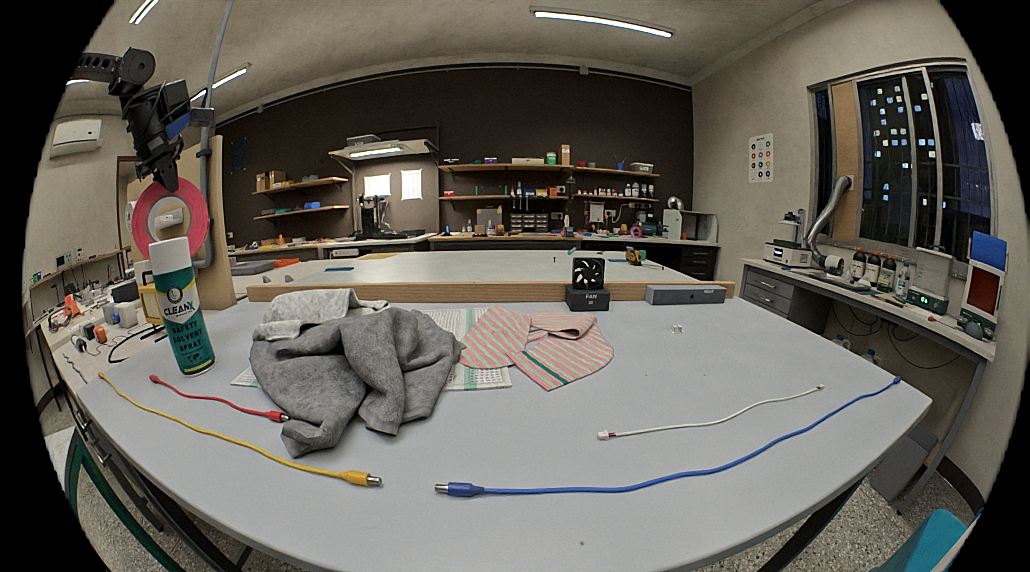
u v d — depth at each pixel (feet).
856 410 0.600
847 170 3.531
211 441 0.491
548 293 1.904
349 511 0.446
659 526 0.439
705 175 8.728
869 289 2.683
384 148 7.588
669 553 0.376
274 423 0.647
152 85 2.804
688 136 9.045
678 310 1.749
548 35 6.694
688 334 1.378
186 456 0.399
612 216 9.699
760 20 3.940
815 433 0.575
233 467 0.446
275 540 0.320
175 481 0.310
